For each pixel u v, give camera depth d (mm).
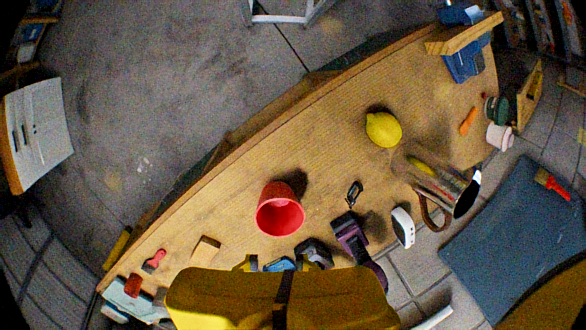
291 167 457
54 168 901
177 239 492
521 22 566
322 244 595
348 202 536
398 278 560
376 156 488
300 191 490
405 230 506
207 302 123
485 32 246
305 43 1085
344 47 1131
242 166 433
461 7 240
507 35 732
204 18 888
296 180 474
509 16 614
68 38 498
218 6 872
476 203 540
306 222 540
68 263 1192
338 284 155
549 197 269
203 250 488
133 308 615
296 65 1141
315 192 500
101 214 1274
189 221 472
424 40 368
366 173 505
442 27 353
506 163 519
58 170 933
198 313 99
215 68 1052
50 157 624
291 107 398
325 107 409
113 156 1104
